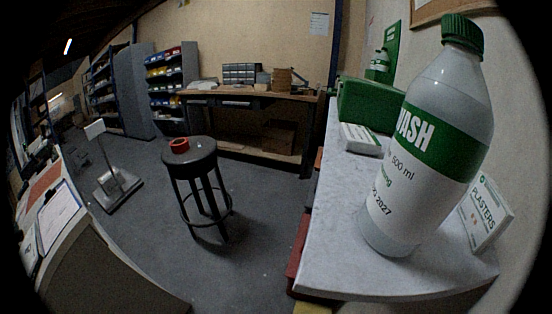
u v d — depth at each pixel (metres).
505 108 0.072
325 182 0.194
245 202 1.534
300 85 1.509
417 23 0.292
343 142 0.276
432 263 0.096
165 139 2.573
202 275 0.926
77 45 1.162
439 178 0.065
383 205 0.105
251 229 1.293
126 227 1.097
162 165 1.934
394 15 0.485
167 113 2.344
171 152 0.814
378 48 0.838
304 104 1.981
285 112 2.112
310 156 2.273
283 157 1.879
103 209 1.178
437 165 0.065
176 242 1.104
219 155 2.190
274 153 1.934
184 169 0.772
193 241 1.139
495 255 0.063
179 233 1.177
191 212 1.375
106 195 1.257
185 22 1.647
